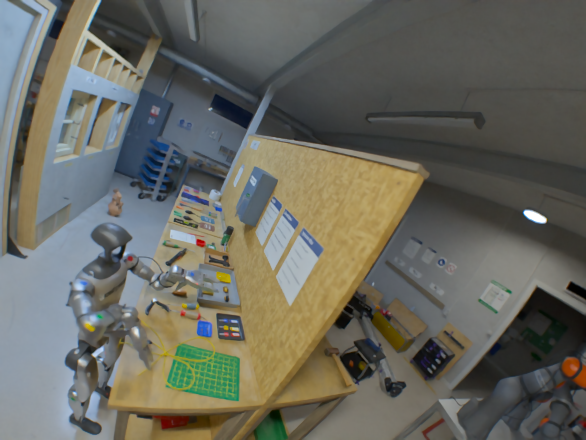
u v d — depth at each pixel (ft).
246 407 2.485
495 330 8.444
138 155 14.202
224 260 5.523
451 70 4.232
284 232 3.724
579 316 10.228
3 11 2.090
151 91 14.152
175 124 15.668
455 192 12.500
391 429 5.777
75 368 2.201
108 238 2.157
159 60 13.516
